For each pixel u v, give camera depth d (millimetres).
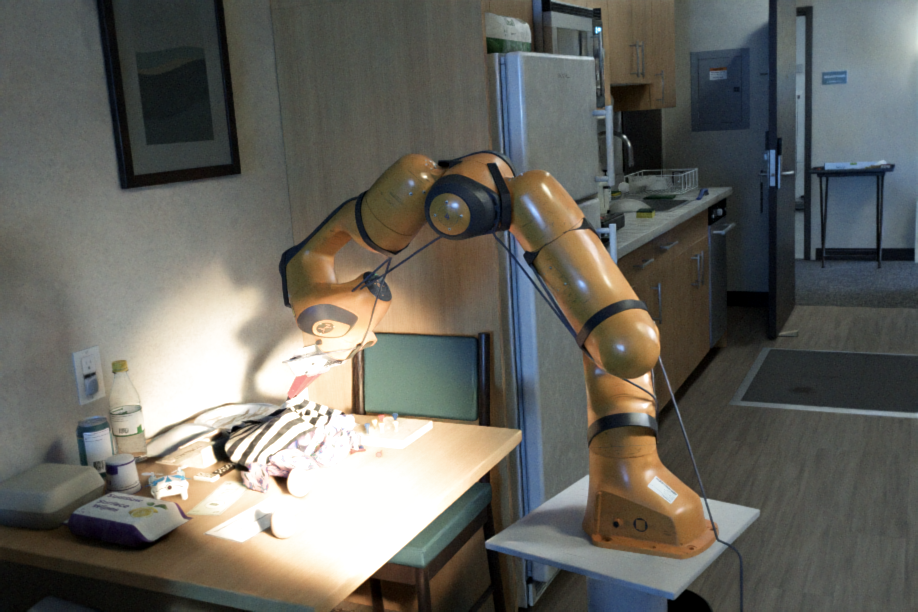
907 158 7689
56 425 1978
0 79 1835
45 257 1941
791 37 5829
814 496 3417
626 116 5641
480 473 1882
